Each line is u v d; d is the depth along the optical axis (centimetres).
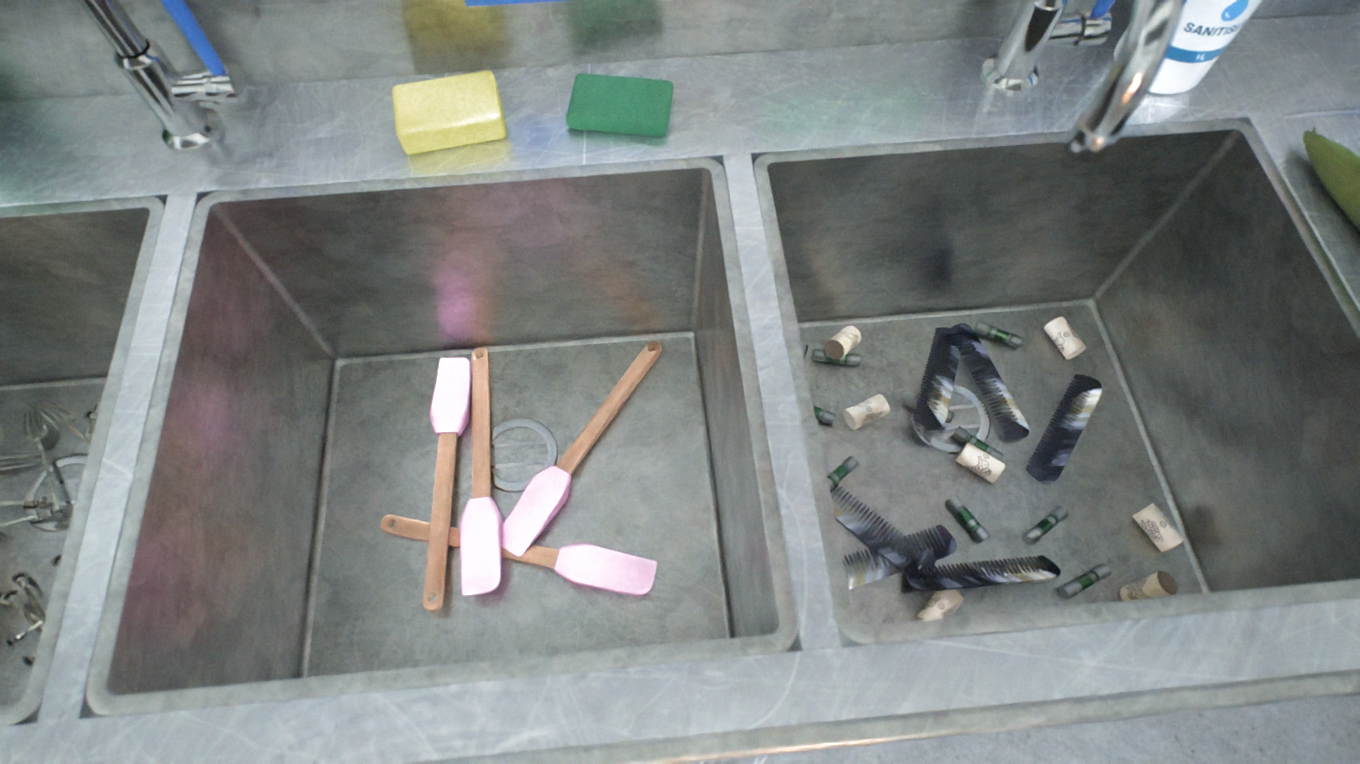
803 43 74.6
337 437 86.4
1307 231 65.2
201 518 61.5
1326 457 64.3
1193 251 77.3
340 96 72.5
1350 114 71.0
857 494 83.3
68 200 67.1
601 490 83.6
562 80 73.4
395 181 68.0
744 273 63.5
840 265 83.4
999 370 89.9
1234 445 73.9
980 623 51.1
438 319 85.6
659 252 78.7
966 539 81.0
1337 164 65.0
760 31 73.0
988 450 84.2
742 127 70.6
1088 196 77.0
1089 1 73.3
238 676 64.6
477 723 48.4
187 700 49.1
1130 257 86.6
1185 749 124.7
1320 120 70.7
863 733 47.6
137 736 48.2
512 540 79.7
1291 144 69.5
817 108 71.6
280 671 71.5
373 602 78.4
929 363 90.4
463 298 82.6
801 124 70.8
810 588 52.1
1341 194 64.4
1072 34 68.2
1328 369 63.5
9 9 64.5
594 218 73.3
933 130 70.4
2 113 71.7
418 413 87.7
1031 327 92.5
